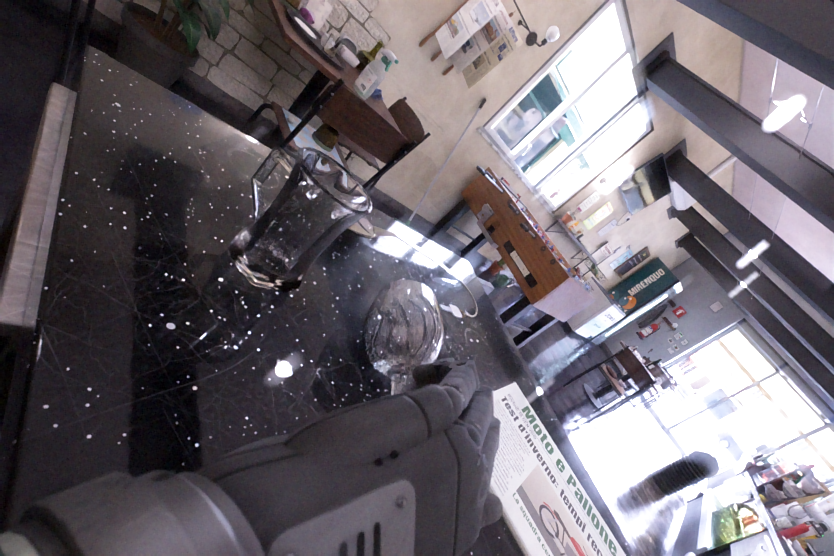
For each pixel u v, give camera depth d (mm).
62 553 61
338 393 297
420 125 2382
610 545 482
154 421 190
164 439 189
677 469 4587
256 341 268
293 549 85
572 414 3822
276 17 1632
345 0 2129
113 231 237
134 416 185
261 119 2440
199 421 207
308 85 2016
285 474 93
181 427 198
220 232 307
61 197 225
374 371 347
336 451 102
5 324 200
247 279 298
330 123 1564
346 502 97
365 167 3045
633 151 4321
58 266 201
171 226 273
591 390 4976
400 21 2333
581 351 6288
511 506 370
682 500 5204
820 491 3576
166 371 209
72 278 202
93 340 192
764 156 2758
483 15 2209
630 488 3780
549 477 470
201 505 75
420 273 575
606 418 4787
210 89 2201
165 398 201
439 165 3337
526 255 3056
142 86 345
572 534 427
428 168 3313
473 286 740
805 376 6593
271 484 90
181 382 212
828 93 3236
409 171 3255
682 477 4531
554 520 416
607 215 5192
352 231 463
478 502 133
